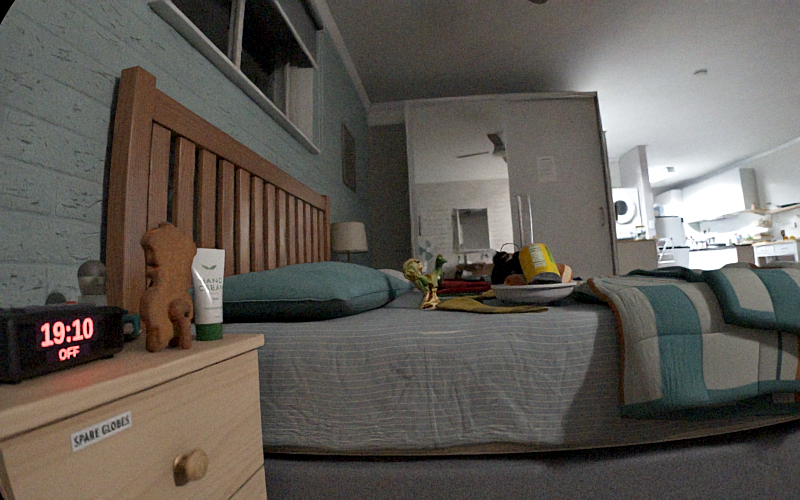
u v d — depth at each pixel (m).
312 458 0.649
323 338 0.645
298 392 0.632
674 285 0.619
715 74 3.080
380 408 0.619
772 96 3.398
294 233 1.594
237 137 1.259
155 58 0.849
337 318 0.794
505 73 3.177
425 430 0.608
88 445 0.273
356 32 2.531
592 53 2.856
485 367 0.607
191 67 0.998
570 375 0.596
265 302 0.692
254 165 1.243
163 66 0.881
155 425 0.358
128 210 0.690
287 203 1.553
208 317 0.533
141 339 0.553
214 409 0.464
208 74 1.084
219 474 0.457
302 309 0.680
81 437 0.267
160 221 0.800
